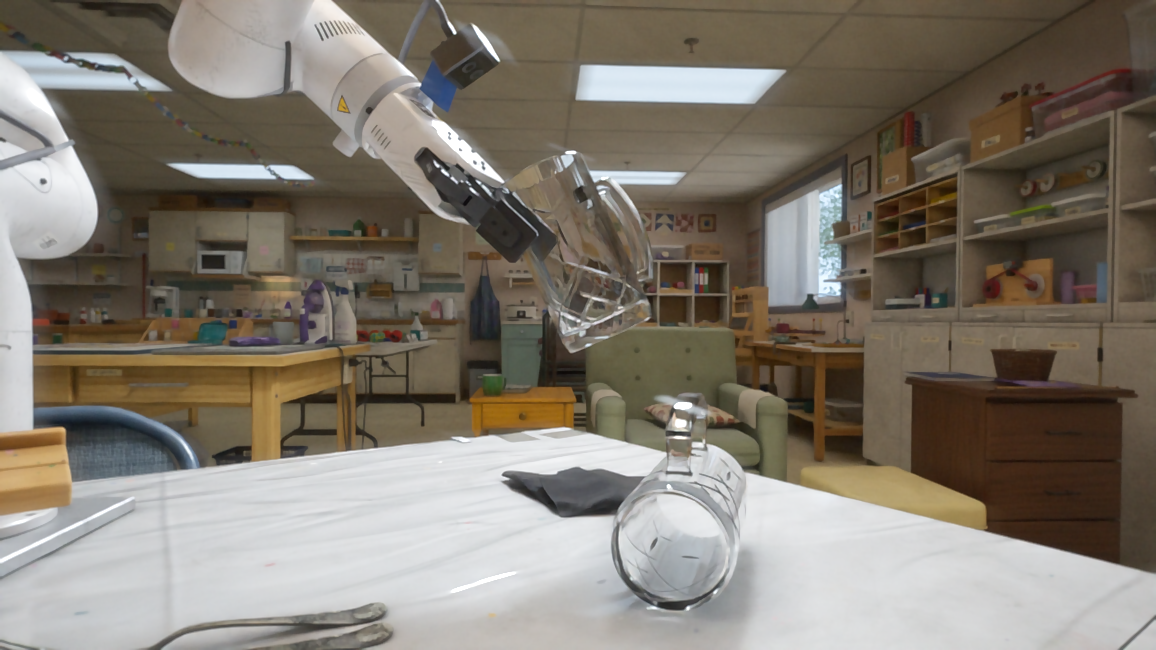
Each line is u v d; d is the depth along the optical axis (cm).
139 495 63.7
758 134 476.3
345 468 75.7
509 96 398.2
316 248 728.6
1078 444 195.7
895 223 396.0
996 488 194.6
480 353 739.2
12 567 44.0
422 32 310.3
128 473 81.1
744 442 251.3
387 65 51.6
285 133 479.3
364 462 79.0
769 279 677.1
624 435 249.6
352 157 549.6
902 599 40.6
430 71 51.8
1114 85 247.6
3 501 38.2
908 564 46.5
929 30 305.3
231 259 686.2
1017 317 275.7
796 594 41.3
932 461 222.7
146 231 718.6
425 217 701.3
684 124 452.6
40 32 312.3
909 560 47.3
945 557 47.9
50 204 53.0
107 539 51.1
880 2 278.8
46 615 37.9
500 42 321.0
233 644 34.6
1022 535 195.2
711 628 36.6
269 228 693.5
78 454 80.6
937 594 41.4
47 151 53.7
